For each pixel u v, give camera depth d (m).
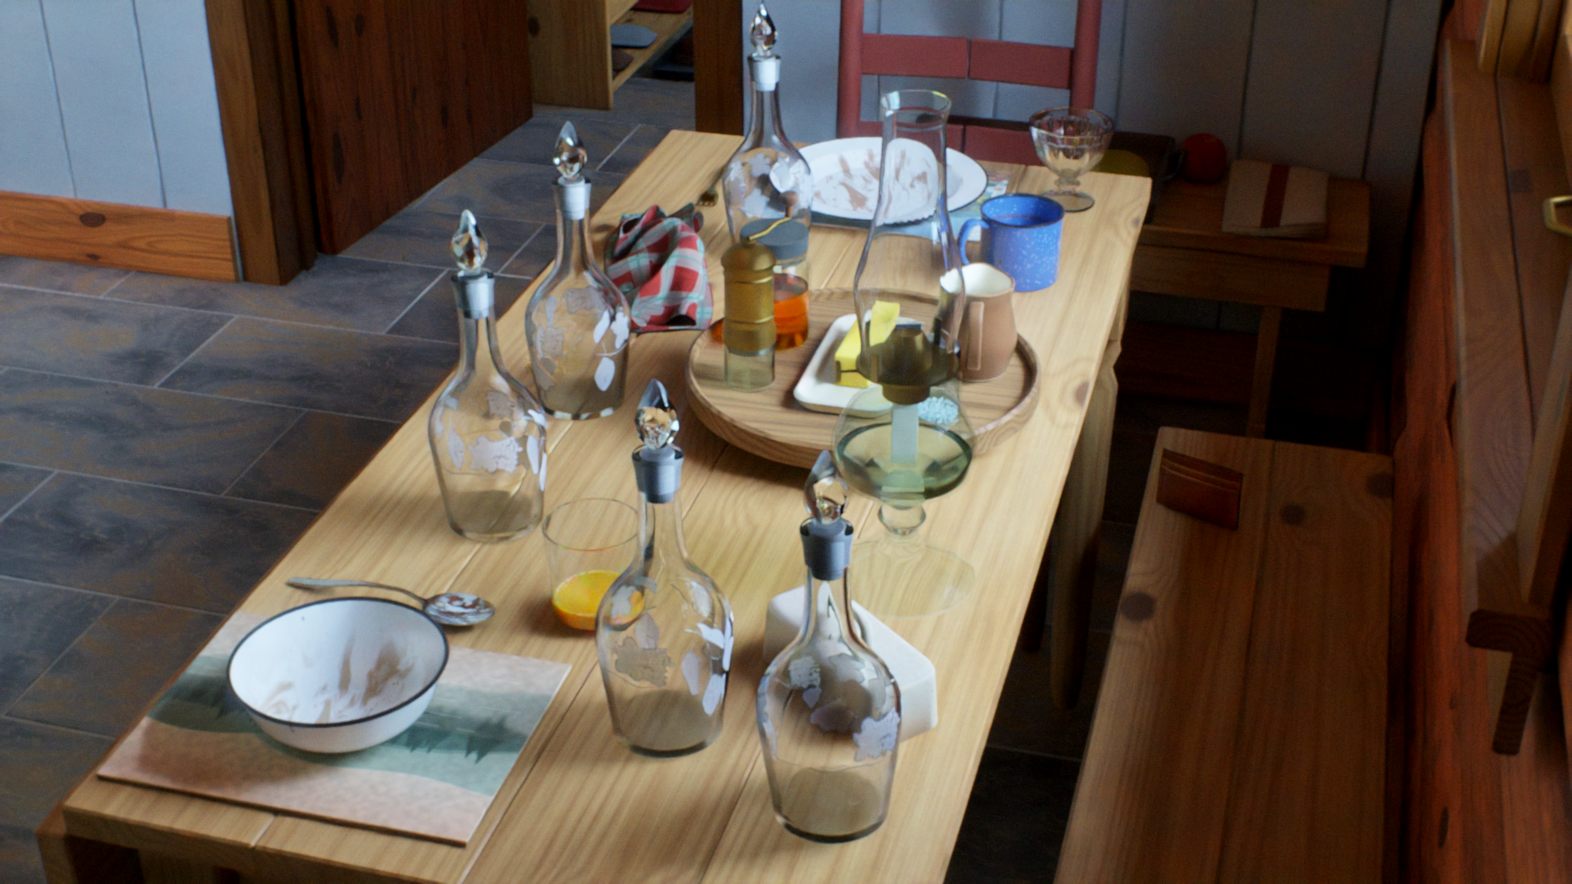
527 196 4.334
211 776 1.440
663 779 1.446
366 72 4.024
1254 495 2.371
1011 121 3.345
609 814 1.413
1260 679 2.053
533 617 1.626
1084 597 2.648
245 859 1.391
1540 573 1.187
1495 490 1.314
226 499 3.232
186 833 1.396
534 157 4.533
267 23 3.734
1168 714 2.002
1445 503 2.129
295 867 1.381
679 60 5.073
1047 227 2.126
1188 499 2.322
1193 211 3.118
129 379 3.595
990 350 1.868
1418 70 3.147
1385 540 2.284
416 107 4.231
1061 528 2.608
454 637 1.601
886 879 1.354
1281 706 2.013
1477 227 1.692
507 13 4.526
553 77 4.794
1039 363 1.907
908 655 1.491
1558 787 1.212
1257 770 1.924
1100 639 2.891
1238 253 3.047
